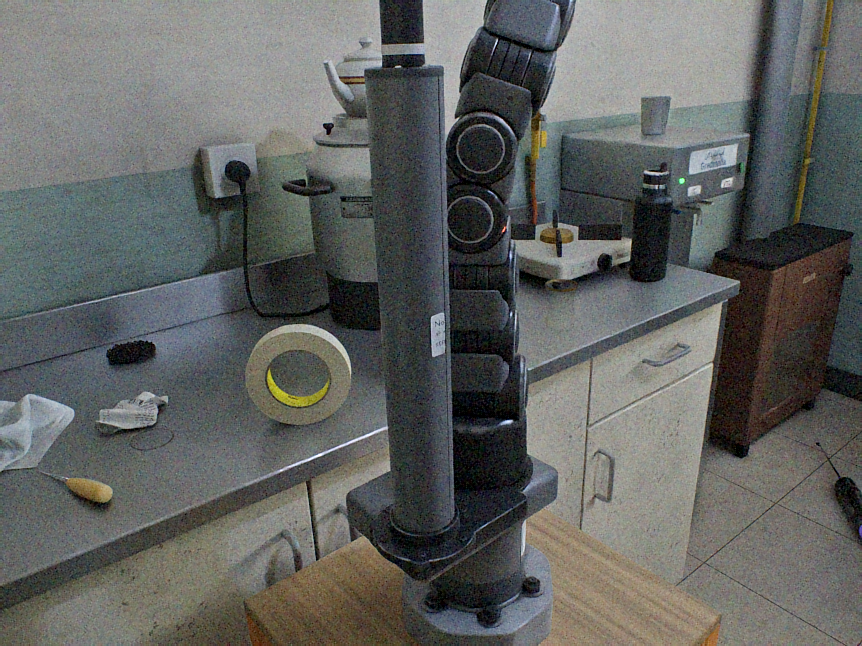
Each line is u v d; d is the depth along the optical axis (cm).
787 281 211.5
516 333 59.3
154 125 109.5
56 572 64.4
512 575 67.7
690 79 196.7
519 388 60.1
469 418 61.4
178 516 71.1
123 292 113.6
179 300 119.2
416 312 47.9
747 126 223.6
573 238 143.0
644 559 149.8
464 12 141.0
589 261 133.5
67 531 68.3
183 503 72.3
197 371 102.7
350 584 78.0
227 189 116.1
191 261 119.7
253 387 84.5
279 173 125.4
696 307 126.6
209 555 78.4
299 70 122.2
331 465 82.2
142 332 116.6
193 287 120.1
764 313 208.8
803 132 249.8
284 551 85.2
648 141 152.3
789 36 206.2
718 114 210.7
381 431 85.8
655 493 144.0
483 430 60.2
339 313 117.6
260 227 126.1
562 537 84.5
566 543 83.5
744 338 216.4
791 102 237.8
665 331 127.8
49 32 96.8
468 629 65.7
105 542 66.9
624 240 142.6
